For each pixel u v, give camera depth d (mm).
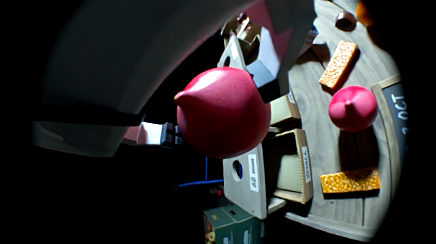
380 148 83
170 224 2323
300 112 259
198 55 2240
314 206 182
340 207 128
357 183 106
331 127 178
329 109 138
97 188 1188
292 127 283
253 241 528
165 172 2812
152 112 3102
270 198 255
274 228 569
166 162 2910
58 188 493
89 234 706
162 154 2934
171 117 3127
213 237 474
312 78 220
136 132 67
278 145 311
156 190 2552
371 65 88
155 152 2851
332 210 141
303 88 248
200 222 1334
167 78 3647
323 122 197
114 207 1563
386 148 73
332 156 170
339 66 144
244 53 448
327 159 180
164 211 2419
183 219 1265
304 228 644
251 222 571
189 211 1338
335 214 132
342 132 155
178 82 3582
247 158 259
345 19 99
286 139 284
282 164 287
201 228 1302
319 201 175
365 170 98
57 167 536
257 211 197
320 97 203
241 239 510
